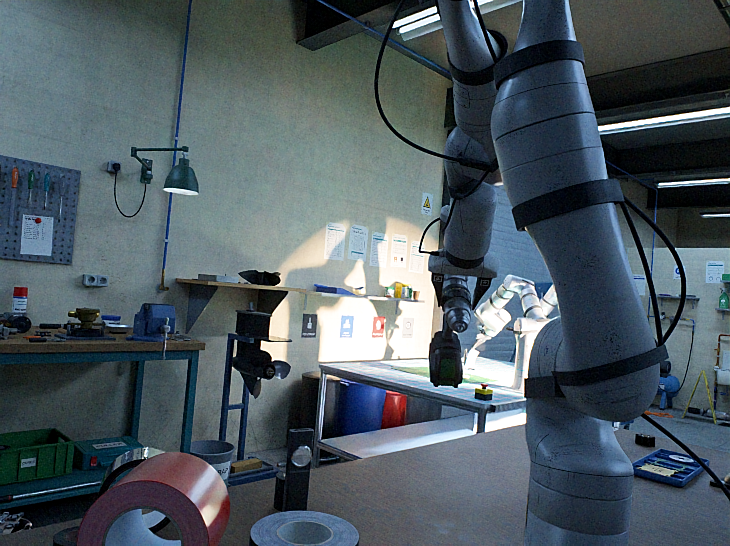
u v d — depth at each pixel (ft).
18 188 9.478
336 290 13.700
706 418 22.596
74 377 10.287
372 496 3.049
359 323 15.473
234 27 12.351
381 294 16.054
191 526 1.832
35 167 9.648
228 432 12.655
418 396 10.085
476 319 19.037
